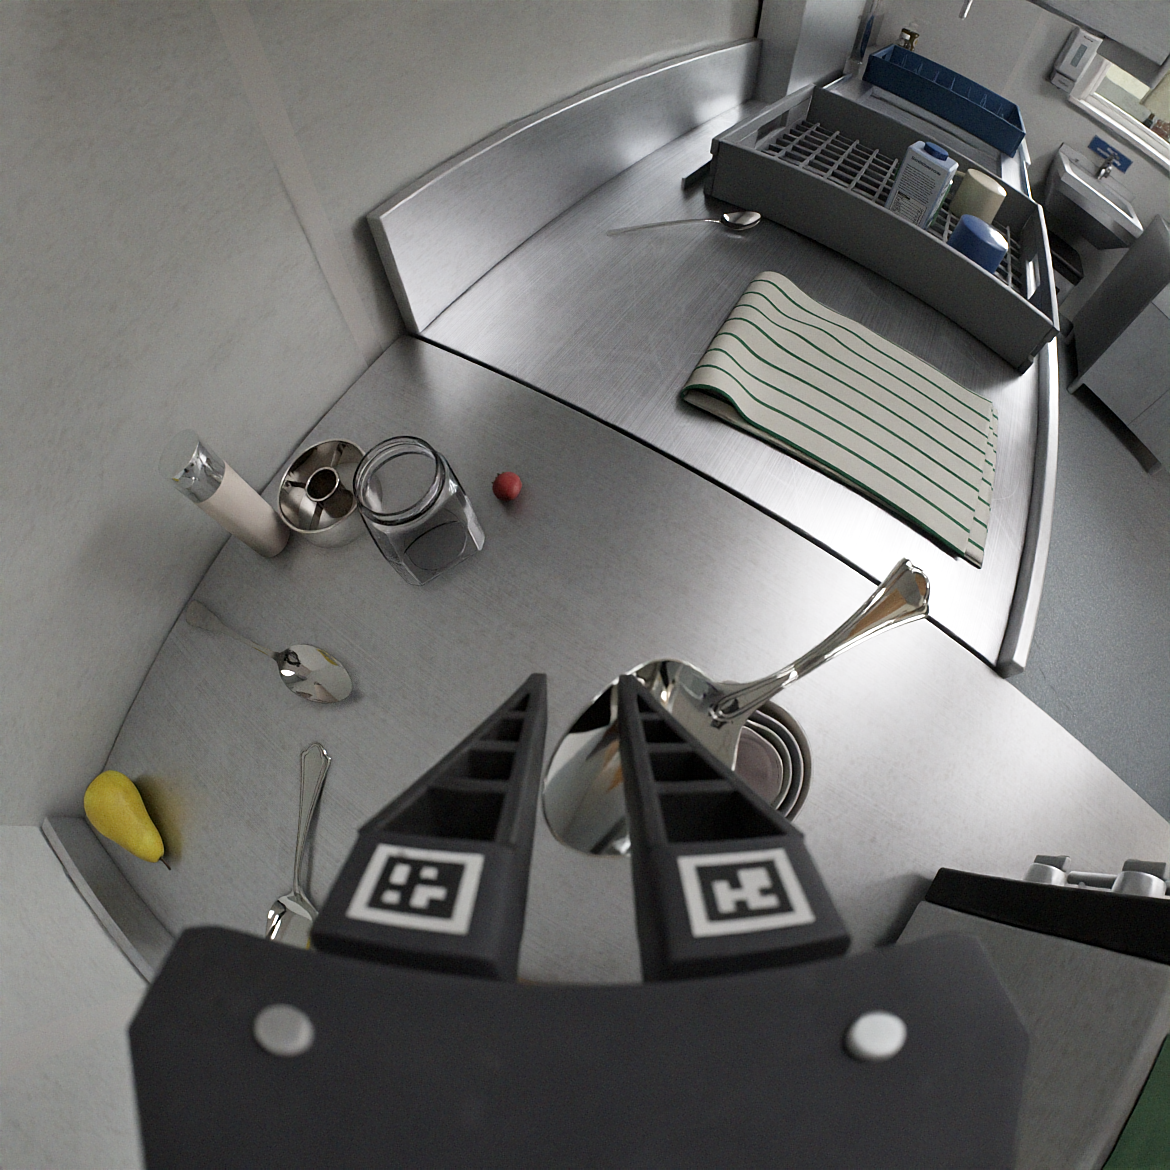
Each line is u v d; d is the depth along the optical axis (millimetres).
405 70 278
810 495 453
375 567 438
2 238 122
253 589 434
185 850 361
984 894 265
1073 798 359
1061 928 176
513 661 414
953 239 497
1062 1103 97
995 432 477
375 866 65
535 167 475
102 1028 187
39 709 288
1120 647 1309
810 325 501
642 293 528
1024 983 173
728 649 415
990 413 476
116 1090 152
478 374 495
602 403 482
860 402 479
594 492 455
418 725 400
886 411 477
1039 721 386
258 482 463
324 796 382
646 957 66
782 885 63
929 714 394
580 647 417
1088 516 1469
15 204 117
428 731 398
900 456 461
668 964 52
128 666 391
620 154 581
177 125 171
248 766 387
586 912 357
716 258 550
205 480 320
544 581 432
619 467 462
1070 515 1468
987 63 951
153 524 360
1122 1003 106
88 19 84
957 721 391
